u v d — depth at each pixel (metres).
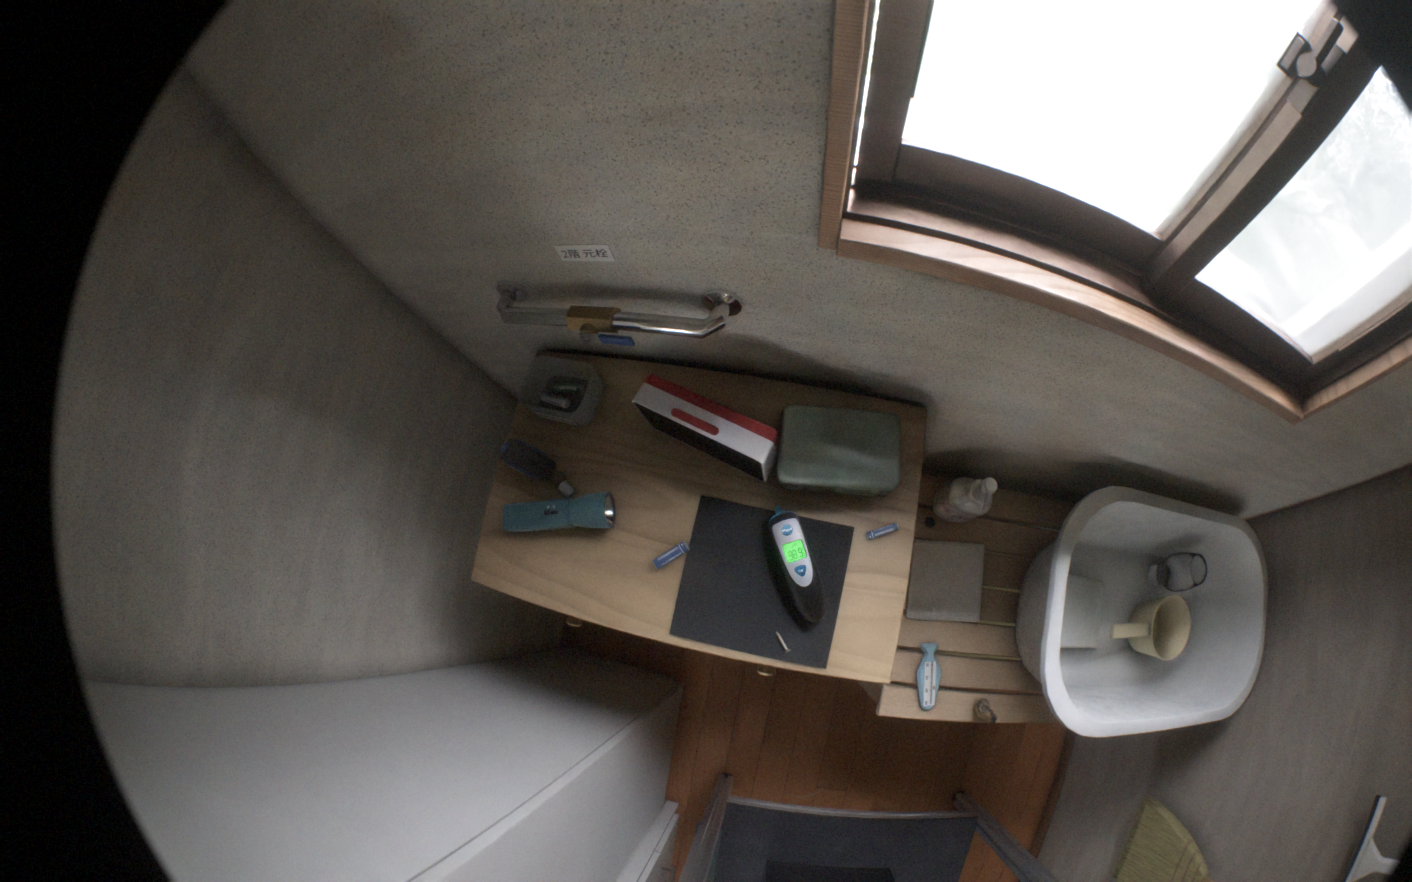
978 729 1.322
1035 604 0.692
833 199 0.302
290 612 0.369
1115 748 1.001
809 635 0.549
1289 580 0.536
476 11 0.134
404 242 0.390
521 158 0.286
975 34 0.186
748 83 0.219
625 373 0.643
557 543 0.582
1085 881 0.809
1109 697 0.648
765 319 0.510
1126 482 0.726
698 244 0.396
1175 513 0.609
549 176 0.311
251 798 0.122
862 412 0.558
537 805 0.423
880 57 0.222
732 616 0.556
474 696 0.689
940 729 1.329
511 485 0.603
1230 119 0.136
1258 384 0.309
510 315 0.483
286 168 0.204
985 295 0.382
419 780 0.349
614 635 1.423
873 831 1.042
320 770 0.242
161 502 0.143
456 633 0.813
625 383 0.639
